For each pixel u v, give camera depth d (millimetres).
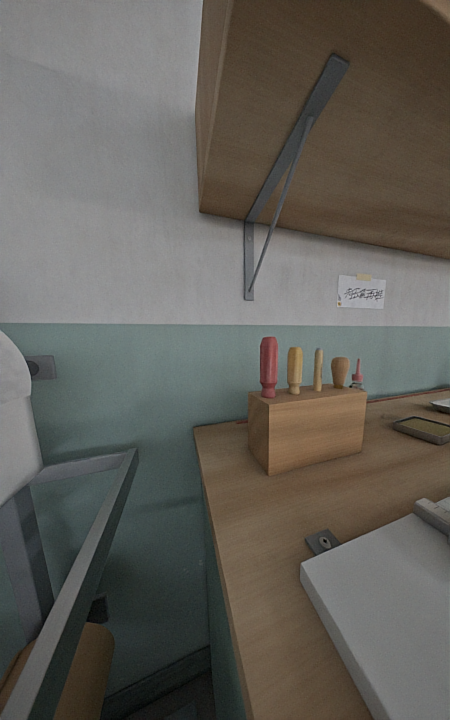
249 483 232
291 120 215
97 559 158
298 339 466
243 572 140
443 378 680
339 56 168
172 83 316
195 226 359
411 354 606
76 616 125
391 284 536
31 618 293
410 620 103
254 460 279
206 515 373
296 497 208
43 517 351
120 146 308
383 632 99
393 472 244
